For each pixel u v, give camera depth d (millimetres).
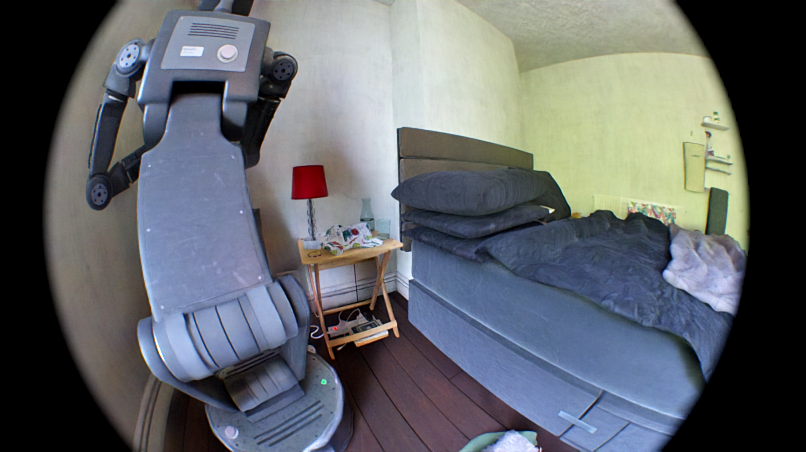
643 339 171
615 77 1032
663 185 844
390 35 1237
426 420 543
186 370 119
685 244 242
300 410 394
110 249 261
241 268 244
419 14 938
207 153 252
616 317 260
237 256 246
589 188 1688
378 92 1292
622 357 206
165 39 115
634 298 228
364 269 1456
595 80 1272
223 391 277
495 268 618
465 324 706
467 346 697
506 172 713
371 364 863
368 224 1124
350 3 1017
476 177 617
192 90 255
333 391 489
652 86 650
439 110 1125
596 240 628
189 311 164
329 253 858
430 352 937
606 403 189
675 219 681
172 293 153
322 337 1042
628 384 159
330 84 1122
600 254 449
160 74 144
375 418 558
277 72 406
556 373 367
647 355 144
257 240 280
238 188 281
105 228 240
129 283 352
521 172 755
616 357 221
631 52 688
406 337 1070
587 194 1720
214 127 264
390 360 892
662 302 164
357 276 1436
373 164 1368
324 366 593
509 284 543
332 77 1117
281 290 271
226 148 282
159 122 184
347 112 1216
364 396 669
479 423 489
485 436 419
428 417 556
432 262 867
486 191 539
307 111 1092
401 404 629
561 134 1883
